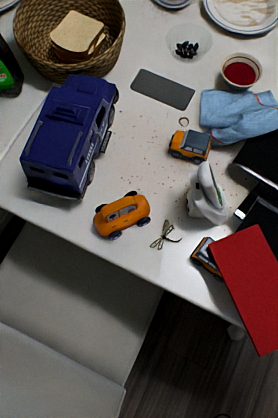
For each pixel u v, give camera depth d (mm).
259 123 682
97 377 840
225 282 590
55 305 924
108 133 725
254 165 684
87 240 682
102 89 704
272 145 696
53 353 856
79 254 970
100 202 709
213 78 815
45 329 907
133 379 1288
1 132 764
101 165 738
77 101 644
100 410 649
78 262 962
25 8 790
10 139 758
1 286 945
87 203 708
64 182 632
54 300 928
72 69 726
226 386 1280
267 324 570
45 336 902
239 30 838
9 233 1476
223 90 794
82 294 933
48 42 840
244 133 684
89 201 710
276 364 1306
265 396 1269
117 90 737
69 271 954
